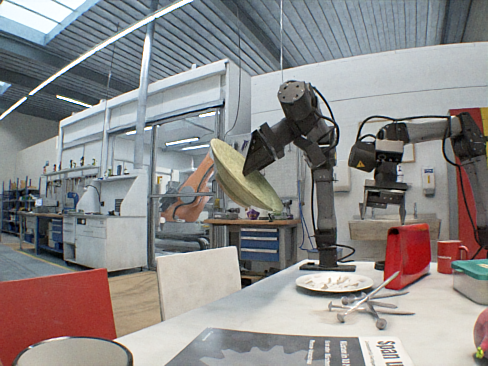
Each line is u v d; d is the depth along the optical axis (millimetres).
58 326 478
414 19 5177
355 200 3137
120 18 5355
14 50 5359
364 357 322
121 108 5264
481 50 2496
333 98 3336
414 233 703
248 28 5639
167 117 4597
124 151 8091
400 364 291
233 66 4162
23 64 6536
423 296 559
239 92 3903
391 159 633
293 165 3412
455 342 324
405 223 2513
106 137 5325
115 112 5350
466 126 657
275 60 6748
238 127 4221
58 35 5541
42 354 160
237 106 4221
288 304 580
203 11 5385
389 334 391
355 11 5213
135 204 4314
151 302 2814
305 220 3399
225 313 527
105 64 7251
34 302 447
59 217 4691
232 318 500
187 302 886
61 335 478
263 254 3101
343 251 3154
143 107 4605
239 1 5098
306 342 383
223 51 7020
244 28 5435
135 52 6748
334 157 842
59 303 495
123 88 8496
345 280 740
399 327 412
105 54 6695
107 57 6846
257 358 339
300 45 6690
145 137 8168
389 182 643
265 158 654
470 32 4714
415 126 687
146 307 2643
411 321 430
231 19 5129
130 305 2664
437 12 4786
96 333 553
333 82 3347
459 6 3988
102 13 5113
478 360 261
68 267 4238
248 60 7500
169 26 5775
